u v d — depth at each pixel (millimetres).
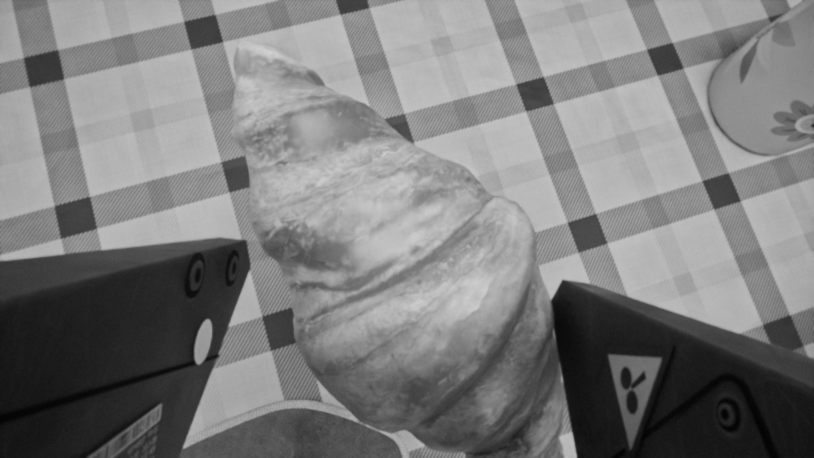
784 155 358
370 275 102
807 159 359
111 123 323
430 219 101
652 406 76
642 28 368
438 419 113
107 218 312
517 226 104
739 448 57
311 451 282
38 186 312
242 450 291
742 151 356
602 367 93
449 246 100
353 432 298
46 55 328
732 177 352
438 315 97
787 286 340
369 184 101
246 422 294
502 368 107
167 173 320
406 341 97
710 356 64
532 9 363
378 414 106
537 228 333
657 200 344
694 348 68
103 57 331
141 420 73
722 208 347
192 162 322
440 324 97
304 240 102
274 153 106
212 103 331
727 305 334
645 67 362
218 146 326
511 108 348
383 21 352
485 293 97
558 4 366
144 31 336
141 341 70
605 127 351
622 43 364
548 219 335
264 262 314
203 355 96
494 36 357
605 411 90
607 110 353
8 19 330
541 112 349
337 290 106
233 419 294
